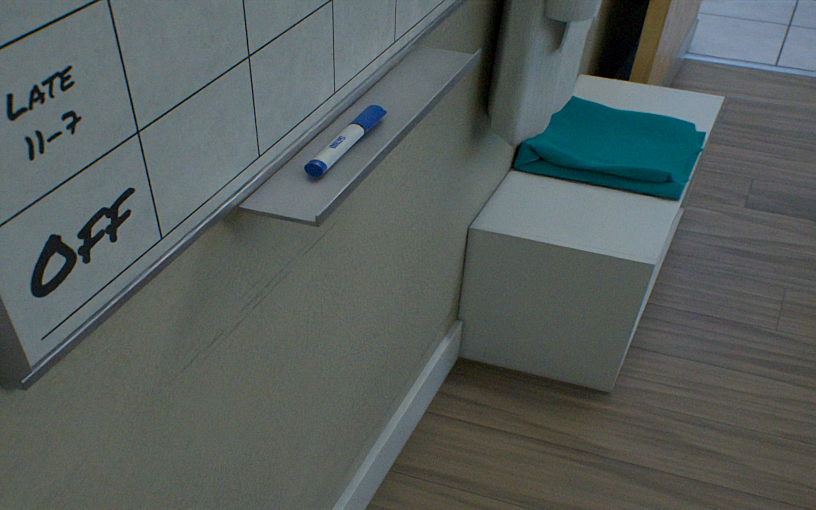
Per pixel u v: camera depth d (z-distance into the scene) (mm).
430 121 1299
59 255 604
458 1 1168
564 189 1862
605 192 1857
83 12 546
